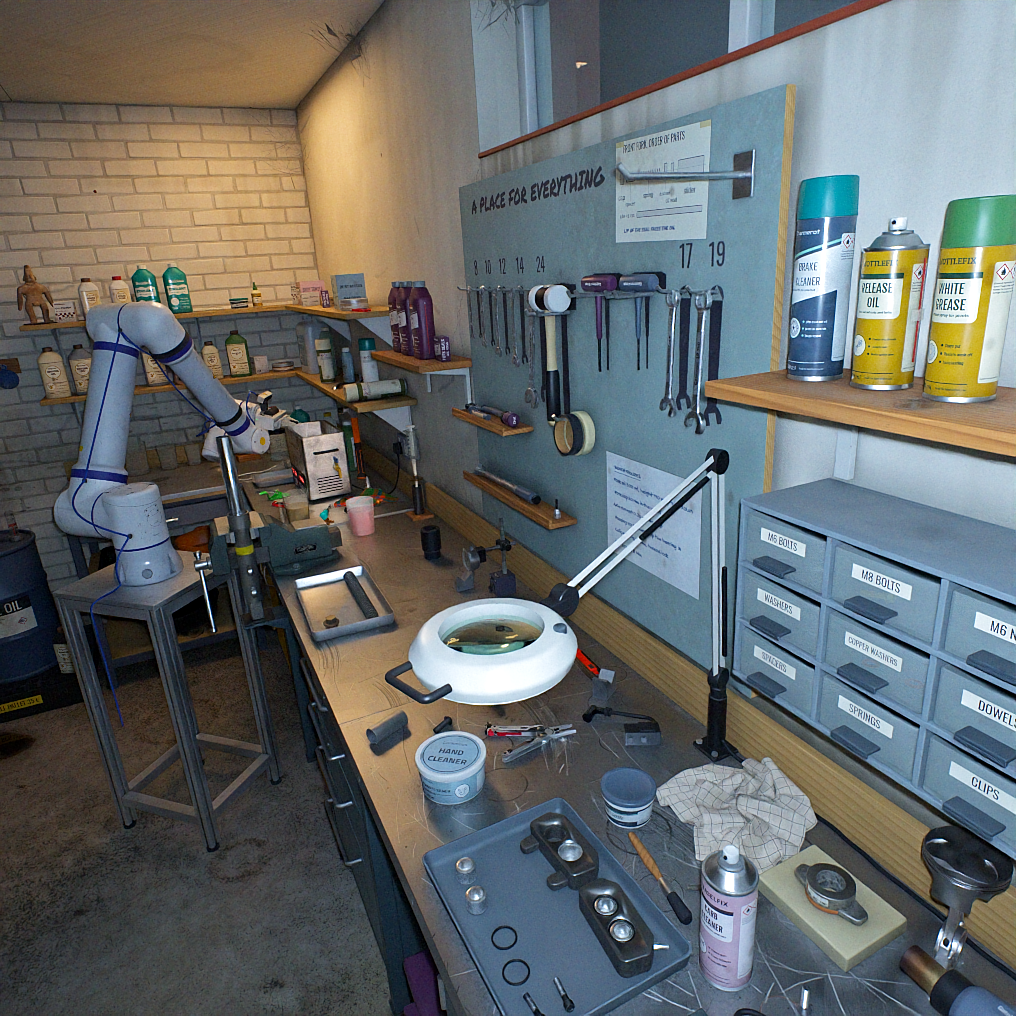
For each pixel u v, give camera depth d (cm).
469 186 184.9
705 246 112.2
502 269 177.1
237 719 305.4
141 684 337.0
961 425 64.5
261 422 273.9
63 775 277.1
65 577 368.9
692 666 139.6
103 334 225.7
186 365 236.3
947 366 72.4
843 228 83.1
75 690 321.9
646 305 128.4
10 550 309.6
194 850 236.3
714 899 84.6
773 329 103.4
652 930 96.4
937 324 72.7
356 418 317.4
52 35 233.6
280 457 373.8
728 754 128.7
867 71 86.8
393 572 217.2
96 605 214.0
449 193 206.3
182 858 233.3
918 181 83.8
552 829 111.6
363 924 205.6
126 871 229.6
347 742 139.8
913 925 95.2
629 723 135.2
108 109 324.7
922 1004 85.4
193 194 348.0
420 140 218.2
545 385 168.6
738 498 116.5
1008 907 87.7
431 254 228.3
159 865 231.1
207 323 365.6
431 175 215.7
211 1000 186.6
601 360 145.0
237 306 352.8
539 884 104.7
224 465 204.9
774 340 104.0
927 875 97.7
